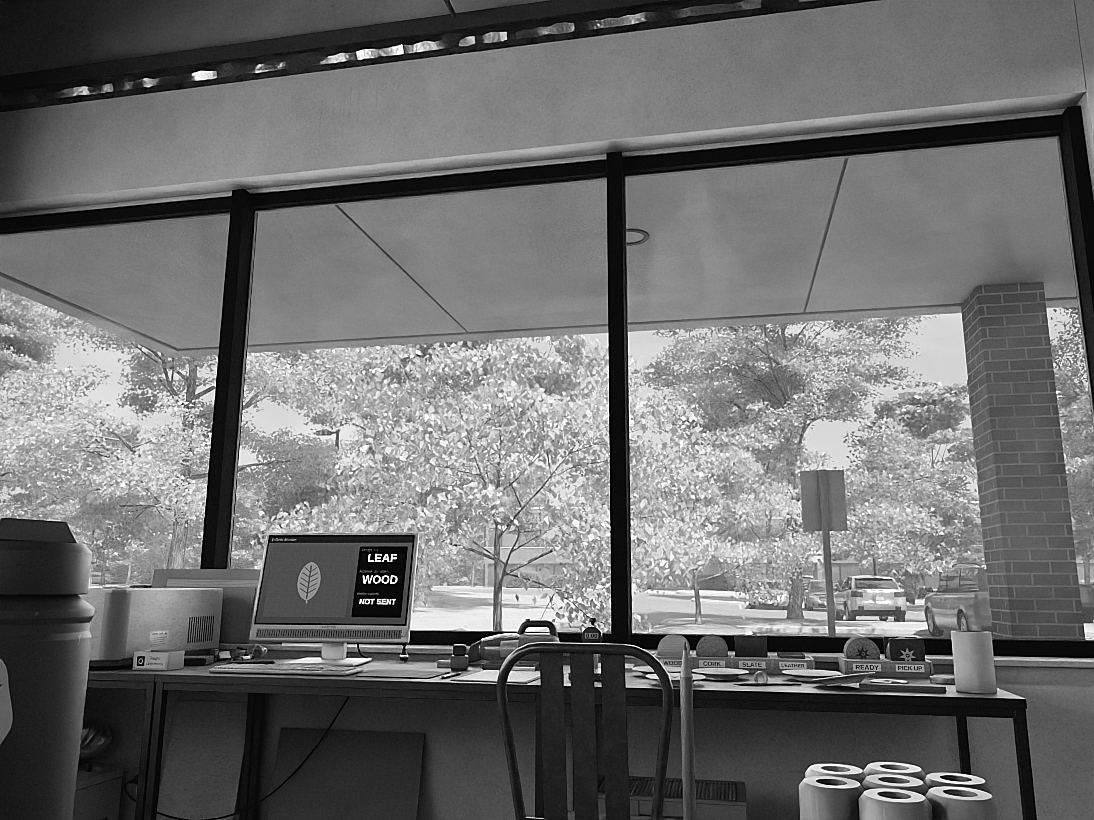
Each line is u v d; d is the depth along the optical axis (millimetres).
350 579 2944
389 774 2934
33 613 534
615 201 3275
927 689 2168
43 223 3892
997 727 2612
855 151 3193
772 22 3228
